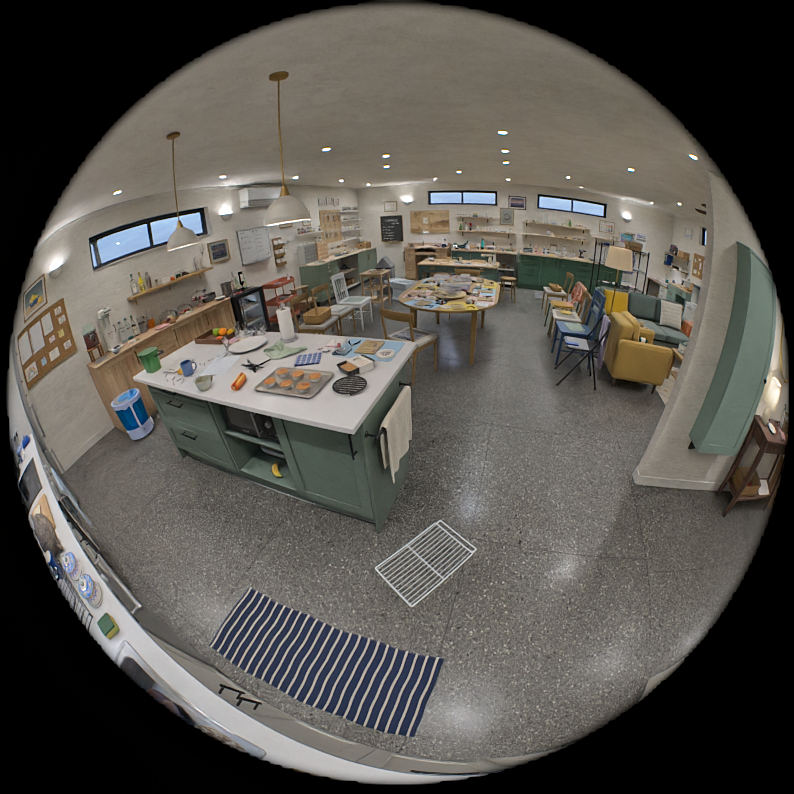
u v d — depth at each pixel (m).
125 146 0.946
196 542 1.715
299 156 2.963
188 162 2.002
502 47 0.705
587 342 3.113
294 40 0.602
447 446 2.506
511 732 0.741
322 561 1.667
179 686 0.382
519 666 1.066
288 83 1.069
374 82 1.230
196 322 3.537
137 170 1.552
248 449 2.178
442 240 7.594
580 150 2.346
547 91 1.129
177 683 0.389
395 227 7.809
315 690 1.005
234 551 1.690
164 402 2.046
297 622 1.322
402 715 0.903
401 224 7.715
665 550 1.409
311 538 1.807
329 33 0.602
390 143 2.820
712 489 1.668
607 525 1.693
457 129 2.267
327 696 0.982
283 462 2.174
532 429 2.618
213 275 4.075
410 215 7.493
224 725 0.318
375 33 0.653
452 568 1.592
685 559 1.290
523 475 2.172
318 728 0.744
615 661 0.924
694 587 1.081
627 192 4.254
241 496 2.094
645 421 2.560
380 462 1.675
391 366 1.760
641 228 5.579
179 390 1.669
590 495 1.930
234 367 1.878
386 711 0.925
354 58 0.898
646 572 1.329
